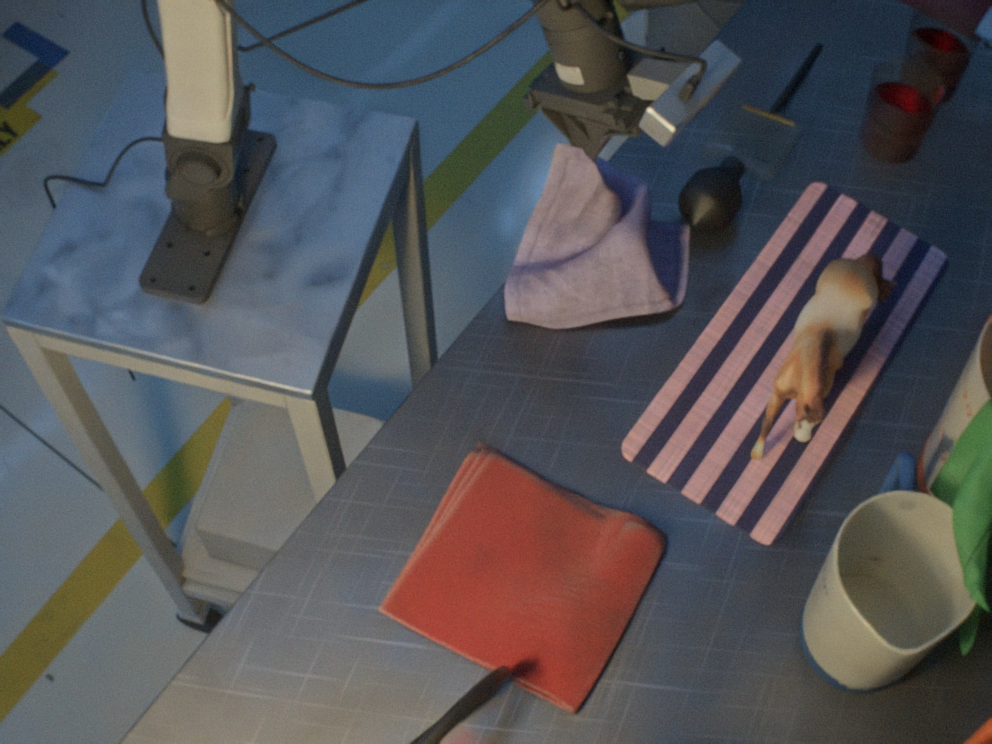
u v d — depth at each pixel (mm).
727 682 994
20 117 2460
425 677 999
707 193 1158
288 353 1155
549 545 1044
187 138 1081
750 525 1057
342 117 1288
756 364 1130
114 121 1291
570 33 925
